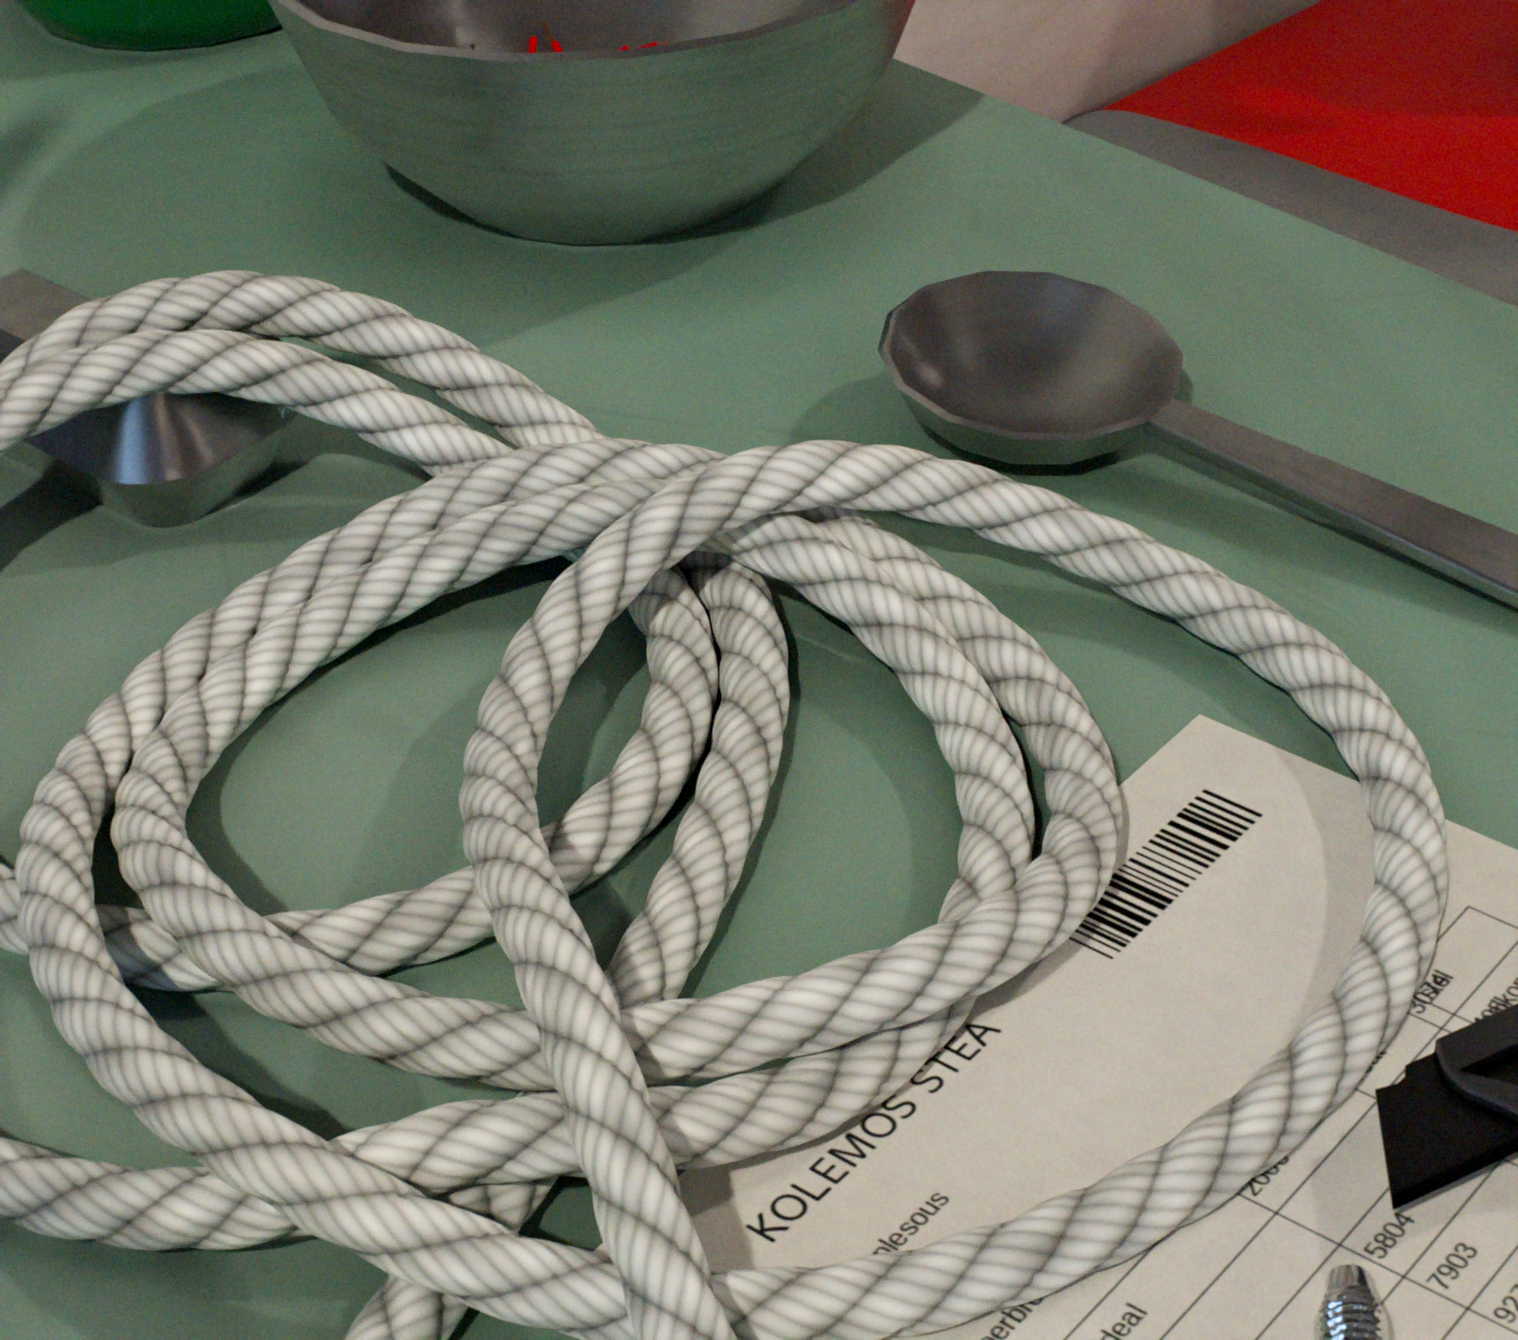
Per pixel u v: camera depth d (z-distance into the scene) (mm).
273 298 457
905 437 479
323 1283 338
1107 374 481
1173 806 402
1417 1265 334
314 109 584
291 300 458
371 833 403
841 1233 342
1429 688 421
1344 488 447
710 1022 342
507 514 435
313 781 413
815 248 530
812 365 498
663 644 420
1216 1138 338
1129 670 427
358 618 430
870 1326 322
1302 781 405
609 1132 321
